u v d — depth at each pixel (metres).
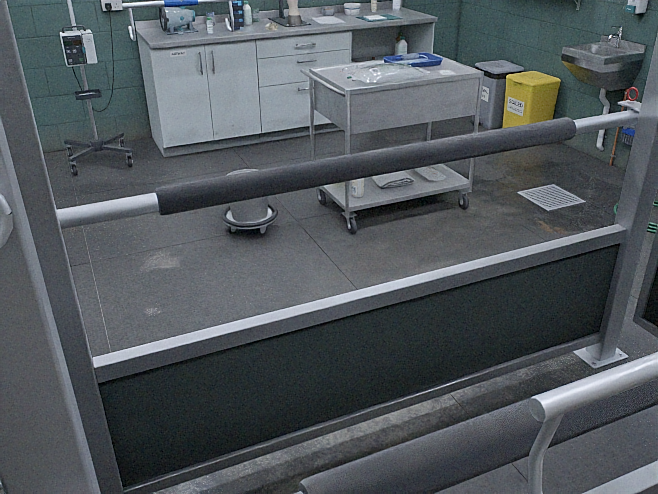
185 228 3.984
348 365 2.239
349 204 3.858
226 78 4.928
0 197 0.559
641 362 0.422
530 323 2.551
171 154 5.081
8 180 0.574
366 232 3.912
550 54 5.179
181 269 3.550
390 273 3.489
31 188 1.505
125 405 1.928
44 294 0.677
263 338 2.011
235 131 5.148
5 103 1.404
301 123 5.355
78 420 0.765
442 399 2.620
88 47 4.434
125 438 1.982
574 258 2.485
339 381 2.255
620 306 2.689
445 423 2.501
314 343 2.129
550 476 2.270
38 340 0.651
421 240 3.815
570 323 2.659
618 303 2.674
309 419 2.277
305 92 5.247
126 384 1.897
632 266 2.601
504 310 2.451
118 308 3.221
